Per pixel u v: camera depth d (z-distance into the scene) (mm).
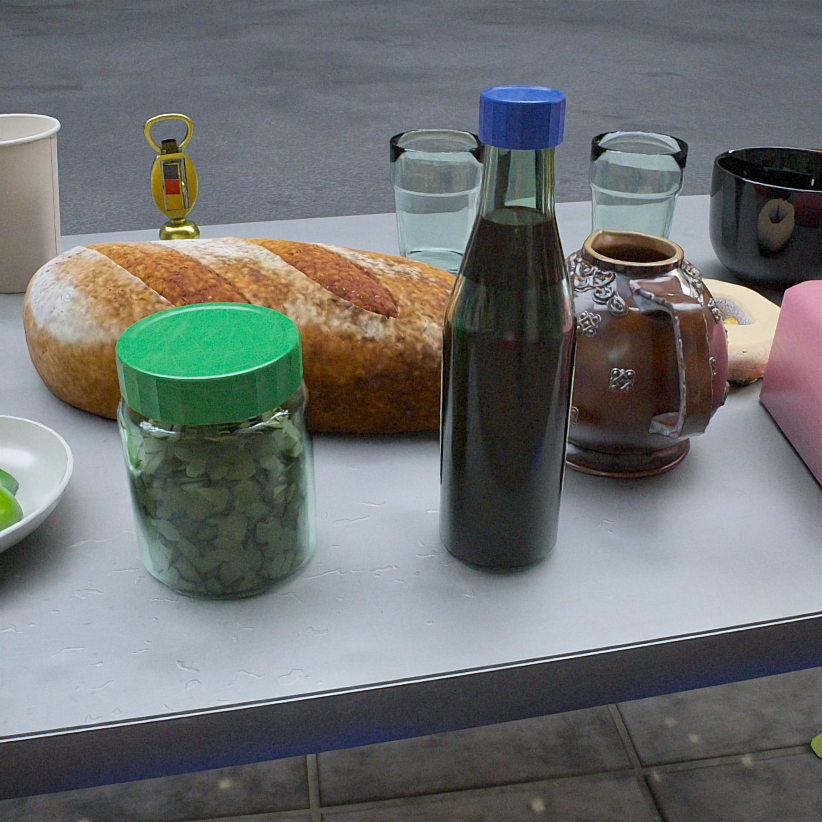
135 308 519
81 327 524
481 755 926
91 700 366
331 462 512
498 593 422
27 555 442
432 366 512
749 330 590
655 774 904
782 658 417
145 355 384
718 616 409
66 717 358
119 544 450
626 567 438
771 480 499
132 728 358
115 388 527
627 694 406
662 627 403
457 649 392
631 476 498
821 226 663
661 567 438
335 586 426
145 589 423
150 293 520
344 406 520
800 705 982
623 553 447
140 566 436
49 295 545
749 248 691
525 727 957
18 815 861
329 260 540
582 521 468
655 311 453
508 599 419
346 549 448
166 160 699
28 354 621
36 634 397
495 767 914
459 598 419
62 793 883
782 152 753
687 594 422
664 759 924
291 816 867
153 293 519
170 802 877
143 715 360
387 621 406
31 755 354
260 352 386
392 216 861
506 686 388
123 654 388
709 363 438
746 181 673
